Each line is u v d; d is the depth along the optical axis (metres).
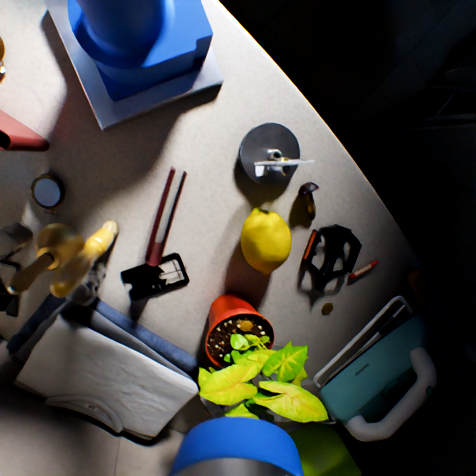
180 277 0.440
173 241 0.420
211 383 0.290
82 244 0.388
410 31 1.258
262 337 0.384
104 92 0.323
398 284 0.552
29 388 0.353
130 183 0.381
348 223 0.479
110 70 0.270
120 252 0.407
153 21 0.222
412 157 1.422
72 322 0.335
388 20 1.218
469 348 0.636
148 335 0.419
